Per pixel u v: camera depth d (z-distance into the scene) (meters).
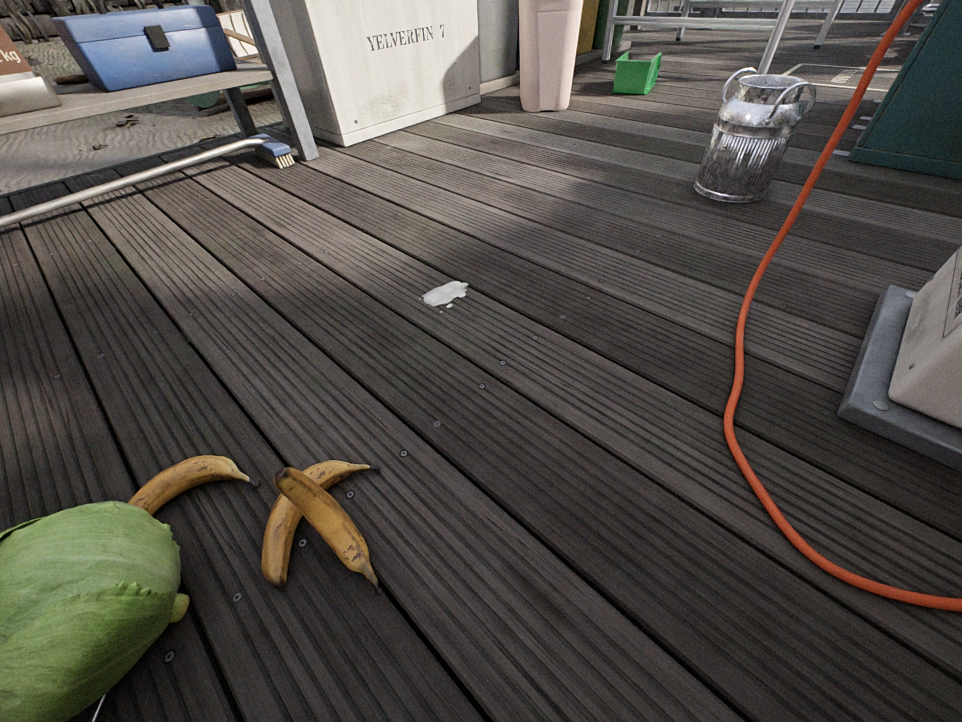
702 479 0.469
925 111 0.976
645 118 1.504
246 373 0.632
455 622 0.379
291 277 0.829
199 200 1.148
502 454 0.506
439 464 0.500
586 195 1.045
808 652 0.350
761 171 0.915
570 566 0.420
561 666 0.351
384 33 1.346
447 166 1.247
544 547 0.425
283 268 0.857
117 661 0.319
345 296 0.771
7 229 1.068
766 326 0.651
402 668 0.356
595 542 0.425
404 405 0.571
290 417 0.565
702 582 0.393
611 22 2.161
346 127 1.399
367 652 0.366
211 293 0.800
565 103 1.625
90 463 0.526
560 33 1.443
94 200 1.185
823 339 0.624
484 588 0.398
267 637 0.378
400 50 1.413
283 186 1.193
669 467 0.482
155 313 0.762
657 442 0.508
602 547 0.421
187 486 0.479
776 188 1.020
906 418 0.480
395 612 0.388
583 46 2.322
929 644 0.350
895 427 0.479
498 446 0.515
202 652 0.373
